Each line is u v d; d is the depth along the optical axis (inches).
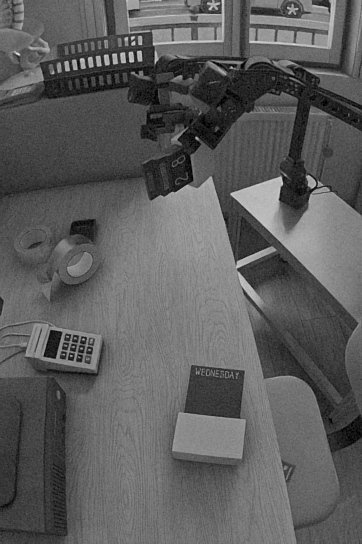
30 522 17.68
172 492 22.58
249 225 84.88
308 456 33.54
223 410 24.81
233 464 23.63
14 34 36.56
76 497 22.12
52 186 47.76
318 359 60.91
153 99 34.04
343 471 46.86
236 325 32.17
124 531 20.49
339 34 57.07
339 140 72.65
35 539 19.50
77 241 33.40
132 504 21.94
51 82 37.33
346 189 83.06
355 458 48.03
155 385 28.51
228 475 23.32
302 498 30.45
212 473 23.49
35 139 42.11
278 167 72.04
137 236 40.25
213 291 34.82
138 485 22.95
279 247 49.95
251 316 67.82
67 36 51.82
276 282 73.13
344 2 51.65
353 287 43.30
